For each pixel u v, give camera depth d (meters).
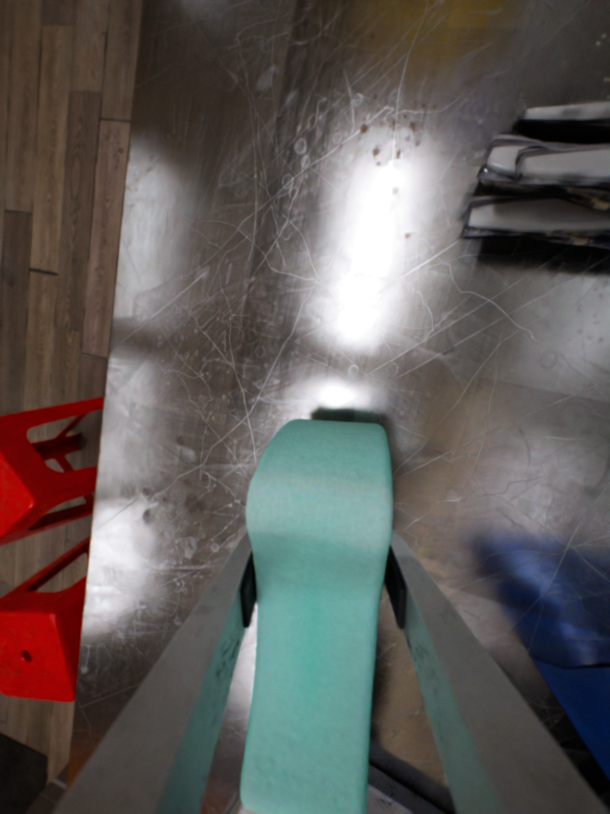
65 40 0.998
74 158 1.045
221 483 0.195
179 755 0.052
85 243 1.078
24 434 0.754
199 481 0.198
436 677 0.068
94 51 0.984
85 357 1.138
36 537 1.302
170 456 0.200
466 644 0.070
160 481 0.204
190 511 0.202
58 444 1.112
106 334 1.108
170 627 0.218
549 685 0.154
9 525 0.713
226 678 0.078
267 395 0.181
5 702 1.479
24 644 0.755
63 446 1.132
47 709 1.426
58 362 1.165
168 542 0.209
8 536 0.751
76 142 1.036
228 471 0.193
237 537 0.198
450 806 0.192
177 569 0.210
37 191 1.090
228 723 0.218
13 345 1.197
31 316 1.163
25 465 0.714
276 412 0.181
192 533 0.204
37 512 0.735
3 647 0.772
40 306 1.149
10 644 0.765
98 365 1.132
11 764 1.523
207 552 0.204
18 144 1.081
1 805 1.582
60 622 0.732
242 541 0.115
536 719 0.055
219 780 0.227
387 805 0.185
